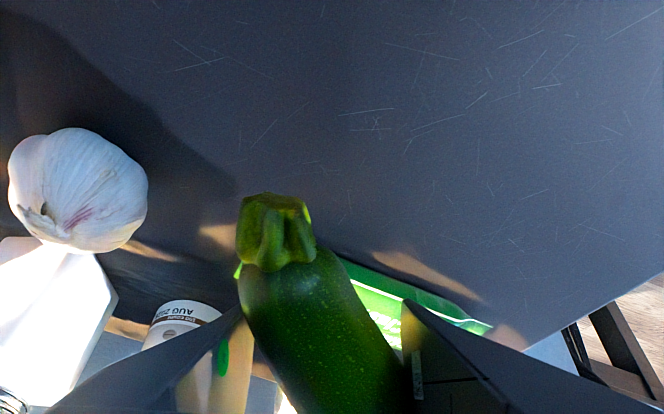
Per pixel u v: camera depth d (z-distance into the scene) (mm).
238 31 122
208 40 125
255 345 255
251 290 111
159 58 131
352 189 157
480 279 182
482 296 189
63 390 191
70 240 142
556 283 176
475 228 161
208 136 150
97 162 136
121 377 79
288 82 130
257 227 107
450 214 158
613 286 172
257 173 159
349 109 134
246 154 153
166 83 137
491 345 86
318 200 163
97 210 140
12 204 146
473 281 183
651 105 118
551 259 167
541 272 173
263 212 104
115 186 141
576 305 184
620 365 854
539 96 121
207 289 220
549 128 128
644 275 165
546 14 106
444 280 186
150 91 140
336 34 118
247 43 124
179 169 163
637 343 870
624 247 157
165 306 231
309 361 111
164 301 235
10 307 175
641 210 144
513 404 62
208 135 150
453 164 142
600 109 121
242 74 131
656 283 1181
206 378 92
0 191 189
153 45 129
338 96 131
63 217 137
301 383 115
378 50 119
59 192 134
